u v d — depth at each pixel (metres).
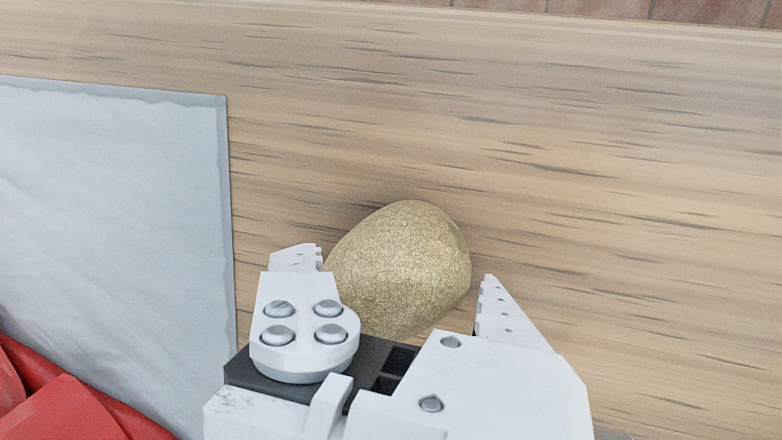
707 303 0.154
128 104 0.189
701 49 0.134
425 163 0.165
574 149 0.151
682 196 0.146
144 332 0.225
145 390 0.237
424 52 0.154
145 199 0.201
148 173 0.197
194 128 0.185
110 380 0.241
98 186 0.206
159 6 0.174
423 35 0.153
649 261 0.155
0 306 0.248
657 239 0.152
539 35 0.144
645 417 0.171
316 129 0.172
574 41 0.142
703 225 0.147
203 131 0.184
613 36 0.139
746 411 0.161
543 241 0.162
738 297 0.151
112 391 0.244
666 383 0.165
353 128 0.168
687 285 0.154
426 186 0.167
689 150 0.142
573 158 0.152
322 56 0.164
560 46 0.143
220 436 0.080
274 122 0.176
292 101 0.171
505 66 0.149
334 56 0.162
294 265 0.149
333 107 0.168
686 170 0.144
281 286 0.110
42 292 0.236
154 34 0.178
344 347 0.090
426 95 0.158
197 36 0.174
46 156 0.209
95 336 0.235
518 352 0.098
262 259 0.195
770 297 0.148
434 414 0.079
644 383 0.167
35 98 0.201
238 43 0.170
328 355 0.088
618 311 0.162
